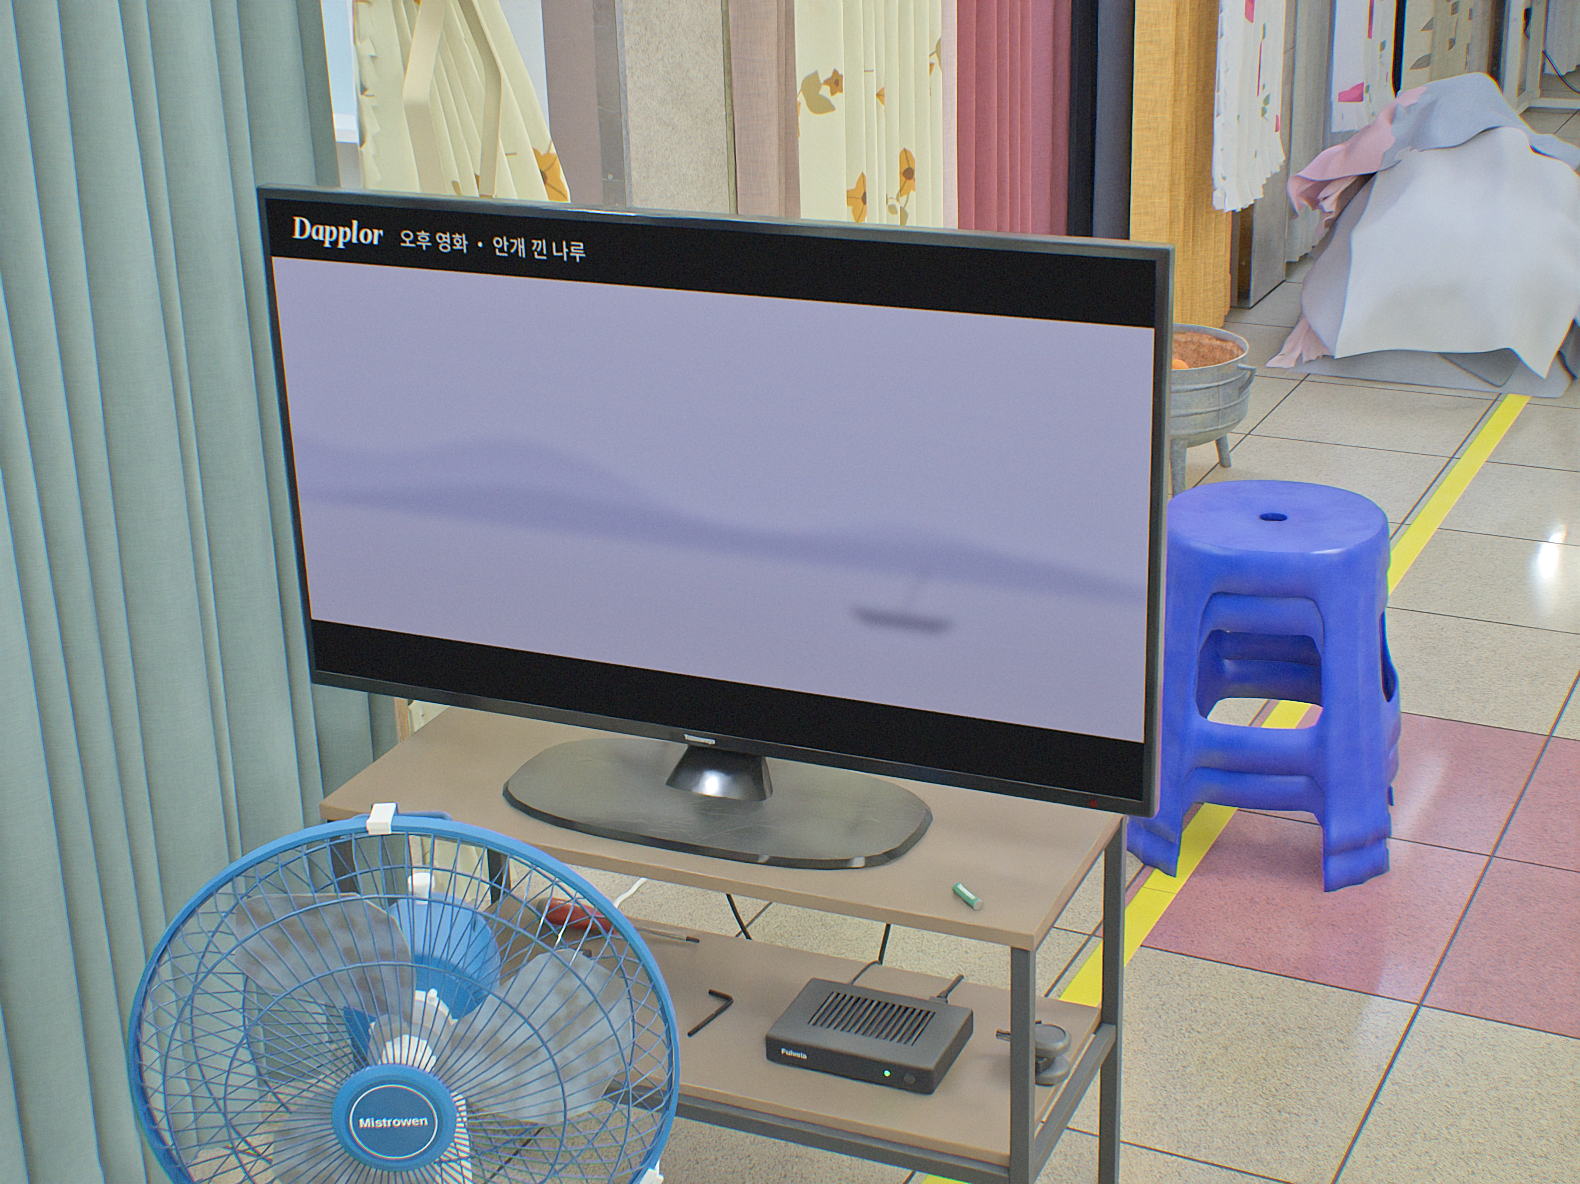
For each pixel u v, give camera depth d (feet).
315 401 8.368
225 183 8.463
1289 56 20.519
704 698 8.140
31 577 8.019
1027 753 7.710
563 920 9.331
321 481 8.478
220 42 8.505
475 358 8.040
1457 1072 9.636
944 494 7.511
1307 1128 9.308
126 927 8.666
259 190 8.154
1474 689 13.077
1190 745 10.998
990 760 7.774
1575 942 10.552
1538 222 18.124
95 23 7.867
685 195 11.471
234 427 8.721
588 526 8.089
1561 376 18.157
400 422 8.254
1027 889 7.743
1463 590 14.416
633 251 7.658
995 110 14.711
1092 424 7.230
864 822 8.119
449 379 8.111
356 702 9.612
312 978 5.731
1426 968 10.385
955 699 7.748
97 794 8.480
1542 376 17.920
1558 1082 9.550
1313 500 11.265
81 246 7.981
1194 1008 10.139
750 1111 8.246
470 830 5.822
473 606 8.399
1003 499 7.435
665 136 11.224
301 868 9.418
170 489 8.433
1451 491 16.051
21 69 7.750
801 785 8.392
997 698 7.685
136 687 8.640
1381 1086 9.566
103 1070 8.671
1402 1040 9.871
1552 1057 9.717
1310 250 22.053
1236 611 10.764
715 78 11.576
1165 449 7.184
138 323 8.205
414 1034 6.073
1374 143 19.369
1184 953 10.562
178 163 8.364
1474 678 13.213
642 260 7.656
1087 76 18.859
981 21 14.527
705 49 11.450
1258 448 17.024
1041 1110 8.122
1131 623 7.405
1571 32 30.181
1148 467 7.205
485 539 8.279
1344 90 20.681
